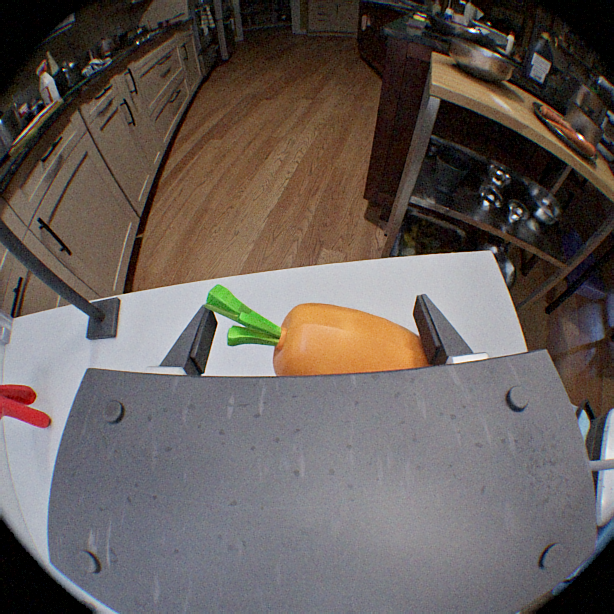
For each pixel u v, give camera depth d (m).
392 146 0.932
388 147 0.935
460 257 0.392
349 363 0.100
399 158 0.970
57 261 0.617
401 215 0.701
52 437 0.264
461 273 0.381
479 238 1.001
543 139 0.335
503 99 0.375
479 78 0.413
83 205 0.748
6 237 0.141
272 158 1.528
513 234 0.612
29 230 0.467
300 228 1.300
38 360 0.316
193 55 1.676
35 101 0.500
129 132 0.994
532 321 1.105
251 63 2.426
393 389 0.057
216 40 2.094
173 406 0.055
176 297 0.365
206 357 0.108
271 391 0.058
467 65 0.385
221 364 0.328
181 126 1.779
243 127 1.701
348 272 0.379
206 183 1.451
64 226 0.649
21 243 0.167
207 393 0.058
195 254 1.247
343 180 1.441
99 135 0.755
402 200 0.655
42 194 0.502
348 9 2.609
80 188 0.714
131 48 0.750
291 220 1.321
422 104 0.662
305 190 1.406
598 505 0.053
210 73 2.359
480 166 0.726
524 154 0.693
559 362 1.012
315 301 0.362
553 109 0.467
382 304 0.360
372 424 0.052
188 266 1.221
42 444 0.255
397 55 0.587
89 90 0.577
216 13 1.719
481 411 0.050
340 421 0.053
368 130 1.672
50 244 0.576
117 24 0.890
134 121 0.967
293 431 0.051
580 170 0.328
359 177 1.453
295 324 0.103
